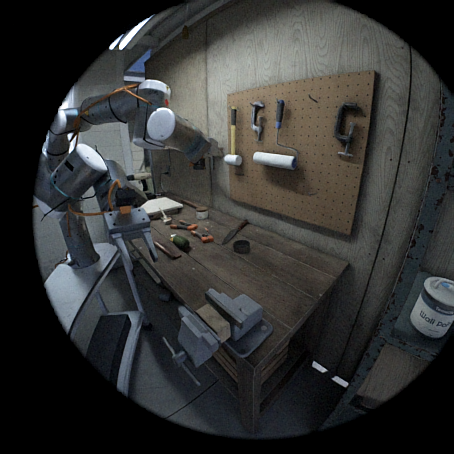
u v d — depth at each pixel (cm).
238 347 48.6
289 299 67.2
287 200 101.3
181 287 71.1
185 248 97.5
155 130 52.8
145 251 93.2
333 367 111.9
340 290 96.3
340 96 71.4
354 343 97.7
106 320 113.0
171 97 157.9
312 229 98.7
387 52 57.9
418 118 58.6
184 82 140.3
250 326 53.2
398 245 73.4
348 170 77.3
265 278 77.5
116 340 100.8
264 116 97.5
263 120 98.6
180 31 135.2
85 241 89.9
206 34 112.9
